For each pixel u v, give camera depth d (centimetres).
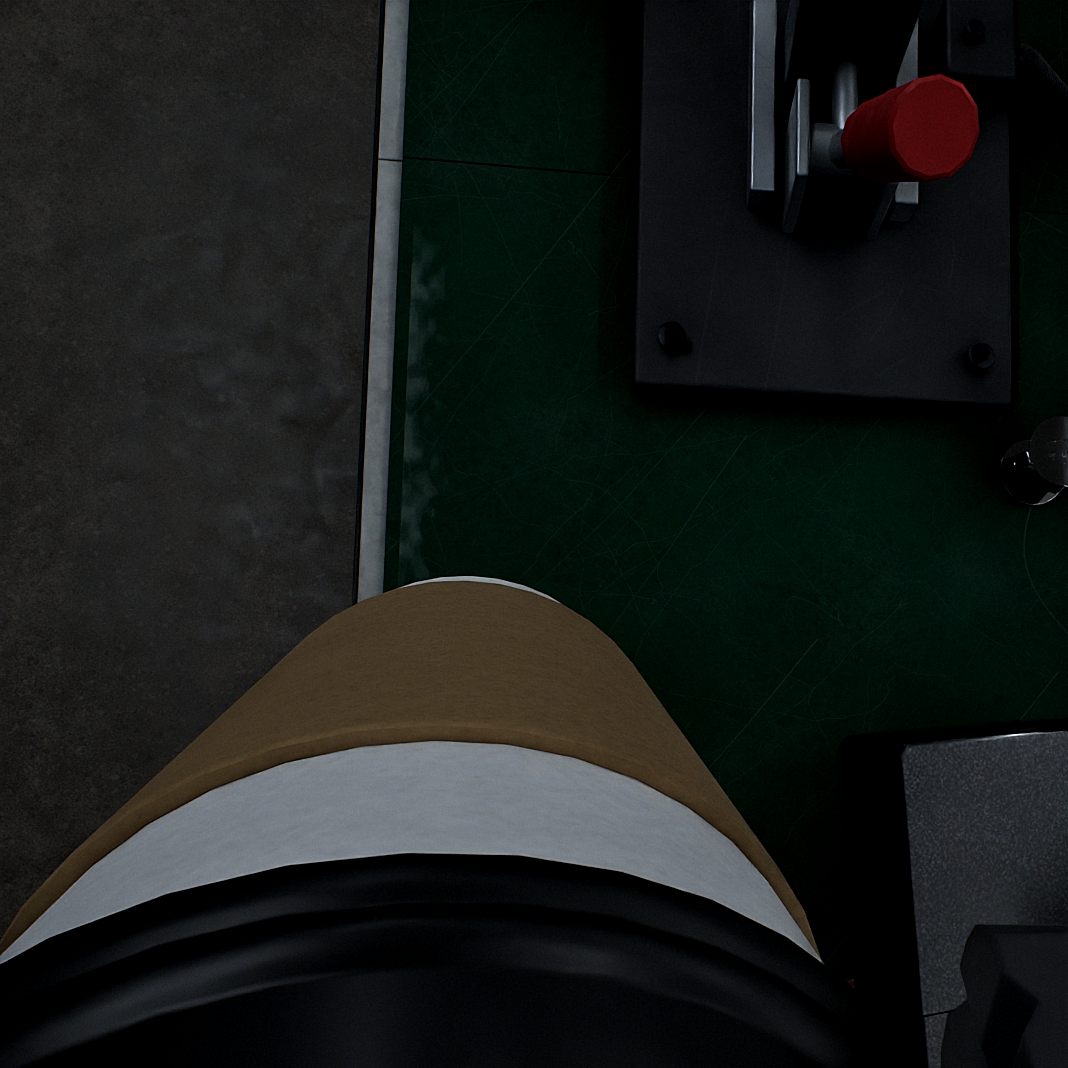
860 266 32.8
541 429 32.2
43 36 108.2
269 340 108.8
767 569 32.8
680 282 31.9
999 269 33.5
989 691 33.5
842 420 33.5
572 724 7.4
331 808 5.7
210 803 6.2
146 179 108.4
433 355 31.9
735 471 32.9
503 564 31.6
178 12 110.4
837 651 32.9
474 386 32.0
